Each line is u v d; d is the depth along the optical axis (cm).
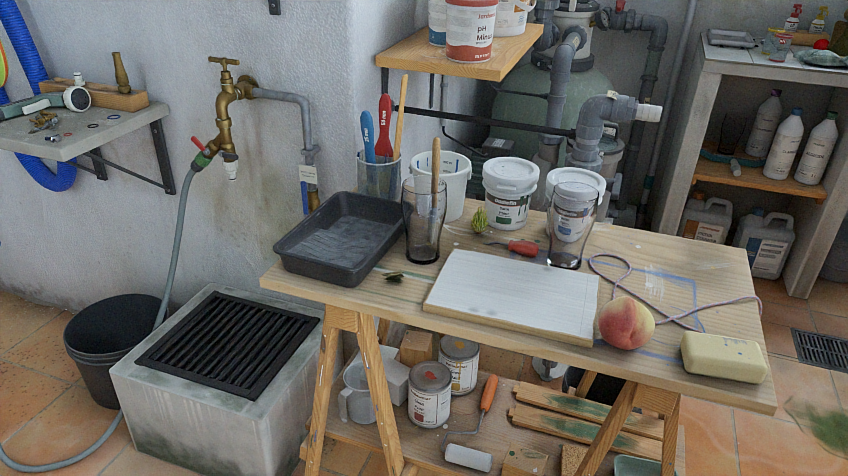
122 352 165.1
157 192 171.8
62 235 197.3
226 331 161.3
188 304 172.3
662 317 100.4
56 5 151.3
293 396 149.7
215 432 145.0
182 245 178.7
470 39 131.1
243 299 173.1
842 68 193.4
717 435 174.1
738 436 173.9
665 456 98.0
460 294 101.8
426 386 130.5
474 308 98.6
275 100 142.4
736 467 164.7
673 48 243.6
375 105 147.0
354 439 132.4
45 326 207.8
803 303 230.6
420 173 120.4
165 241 180.6
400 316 100.0
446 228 124.1
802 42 219.1
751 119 246.7
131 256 189.9
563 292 103.1
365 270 106.3
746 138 250.8
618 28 235.7
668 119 257.7
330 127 141.1
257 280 175.2
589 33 214.9
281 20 131.7
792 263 236.7
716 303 103.4
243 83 139.5
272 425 141.9
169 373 147.7
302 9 128.8
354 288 105.3
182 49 144.3
